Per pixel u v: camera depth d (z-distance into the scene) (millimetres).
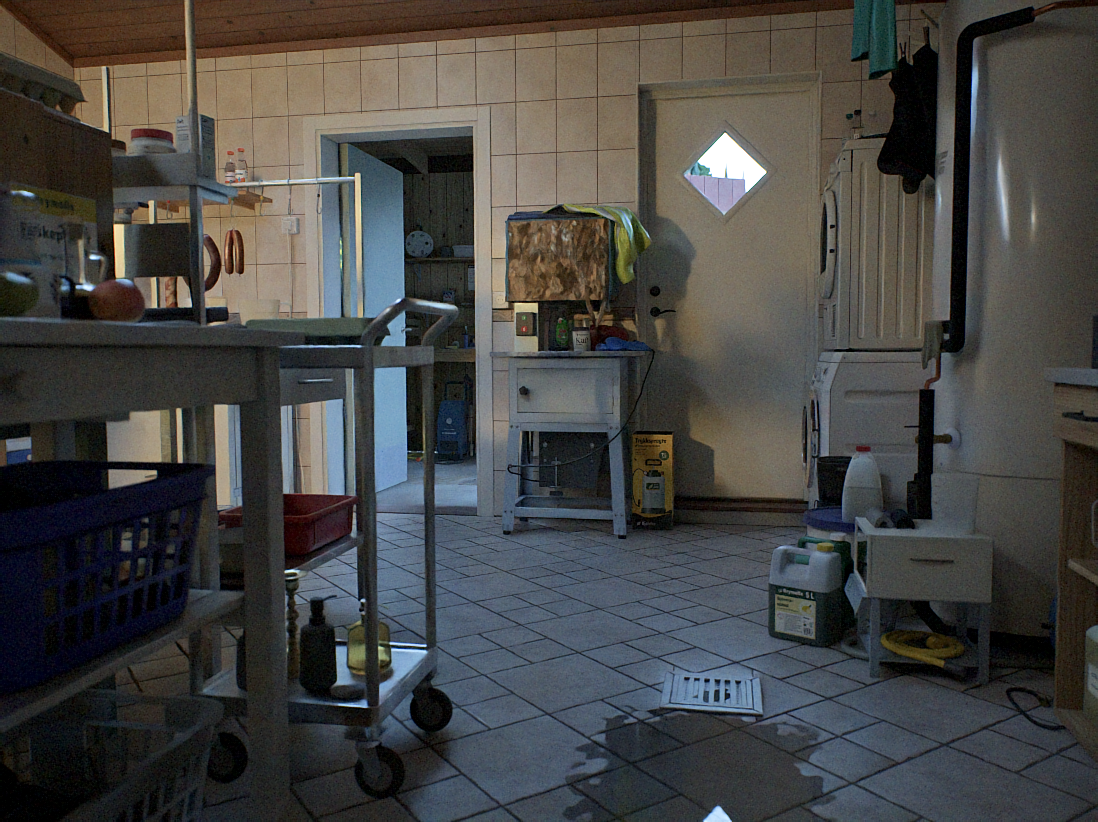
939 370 2634
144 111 4930
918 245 3619
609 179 4451
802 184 4433
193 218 1992
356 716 1706
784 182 4449
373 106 4668
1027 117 2452
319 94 4723
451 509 4865
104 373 1194
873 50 2561
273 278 4843
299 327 1807
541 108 4495
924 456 2588
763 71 4273
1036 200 2451
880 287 3658
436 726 2024
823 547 2616
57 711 1623
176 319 2031
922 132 3182
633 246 4144
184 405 1373
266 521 1599
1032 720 2068
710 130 4503
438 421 7178
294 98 4752
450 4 4373
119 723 1616
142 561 2203
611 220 4098
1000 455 2540
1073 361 2444
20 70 1775
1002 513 2544
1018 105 2464
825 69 4217
